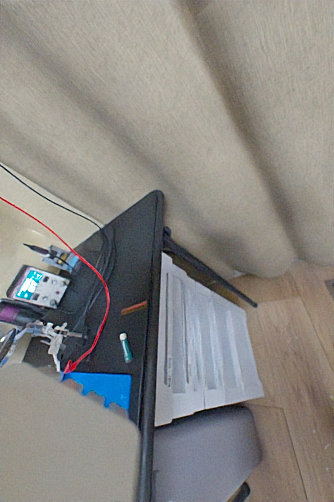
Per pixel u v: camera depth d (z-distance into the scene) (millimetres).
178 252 475
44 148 412
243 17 232
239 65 274
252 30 240
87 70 280
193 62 307
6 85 334
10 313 454
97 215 593
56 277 545
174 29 278
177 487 340
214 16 242
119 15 240
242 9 226
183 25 276
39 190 560
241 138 399
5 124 377
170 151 379
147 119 328
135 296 323
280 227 651
